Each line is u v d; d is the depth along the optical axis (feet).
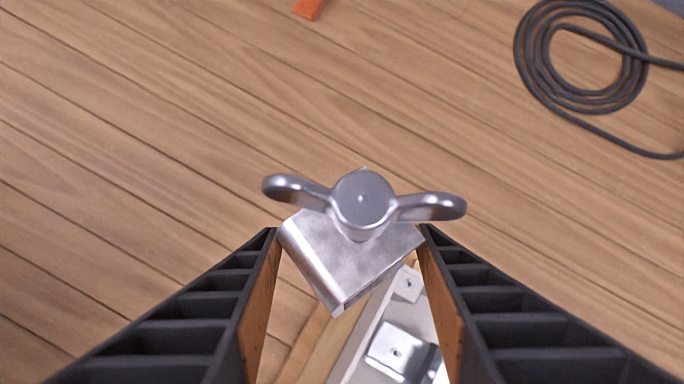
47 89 1.308
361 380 1.145
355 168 1.326
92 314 1.179
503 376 0.265
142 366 0.263
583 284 1.301
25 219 1.220
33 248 1.205
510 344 0.305
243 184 1.289
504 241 1.311
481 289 0.336
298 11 1.410
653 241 1.347
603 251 1.328
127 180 1.265
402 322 1.185
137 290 1.201
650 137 1.425
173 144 1.299
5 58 1.318
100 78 1.327
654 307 1.302
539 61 1.432
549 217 1.339
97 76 1.327
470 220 1.317
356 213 0.328
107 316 1.181
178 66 1.354
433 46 1.438
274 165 1.308
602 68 1.469
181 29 1.383
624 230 1.348
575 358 0.259
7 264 1.190
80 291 1.195
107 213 1.240
